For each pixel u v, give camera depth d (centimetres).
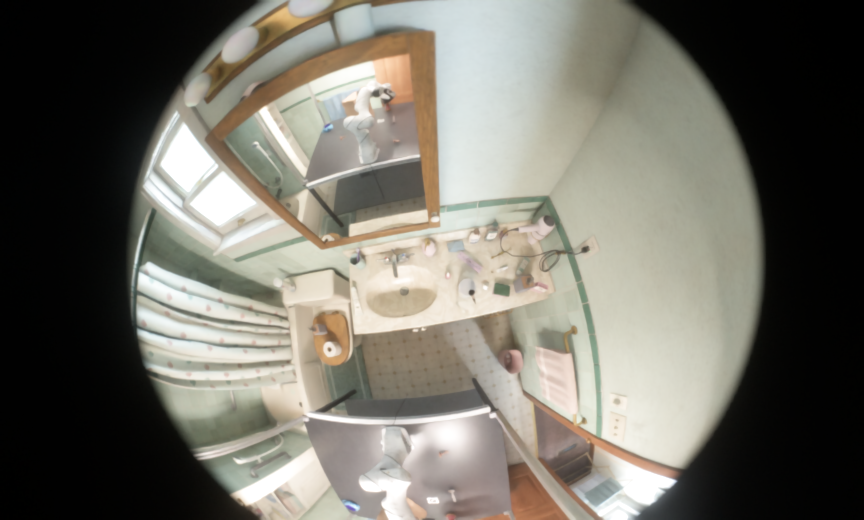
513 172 72.1
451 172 67.9
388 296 120.2
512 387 159.8
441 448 75.9
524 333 149.2
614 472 58.3
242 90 14.8
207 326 49.1
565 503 11.9
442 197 81.4
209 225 50.3
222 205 47.9
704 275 17.5
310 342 157.3
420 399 137.6
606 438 43.7
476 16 17.5
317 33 13.5
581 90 34.3
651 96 17.8
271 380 92.0
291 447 73.2
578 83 32.2
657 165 27.9
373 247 107.7
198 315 44.7
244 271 95.4
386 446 68.0
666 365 27.1
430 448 75.8
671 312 29.4
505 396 156.7
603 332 62.2
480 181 75.3
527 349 145.0
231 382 53.4
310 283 117.9
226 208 50.8
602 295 63.2
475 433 79.6
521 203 94.4
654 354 33.7
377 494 57.0
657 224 33.8
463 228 110.4
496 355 171.7
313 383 137.7
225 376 47.9
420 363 169.0
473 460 72.3
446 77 33.6
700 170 13.2
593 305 69.1
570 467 110.9
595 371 63.6
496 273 112.6
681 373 19.6
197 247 49.6
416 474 67.5
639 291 43.7
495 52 27.0
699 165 13.0
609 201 52.6
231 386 51.0
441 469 69.7
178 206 24.8
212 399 43.9
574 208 73.6
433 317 104.0
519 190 84.6
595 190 58.2
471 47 25.8
